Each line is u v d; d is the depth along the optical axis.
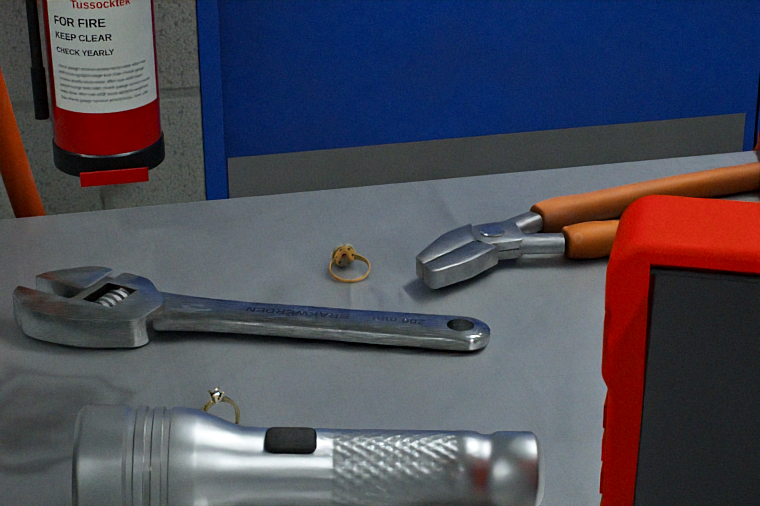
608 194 0.867
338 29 2.688
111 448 0.606
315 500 0.619
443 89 2.766
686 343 0.517
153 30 2.339
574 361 0.742
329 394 0.718
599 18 2.774
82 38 2.278
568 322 0.775
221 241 0.856
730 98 2.882
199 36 2.480
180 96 2.515
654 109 2.861
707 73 2.855
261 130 2.729
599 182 0.919
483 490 0.622
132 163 2.360
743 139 2.919
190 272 0.824
